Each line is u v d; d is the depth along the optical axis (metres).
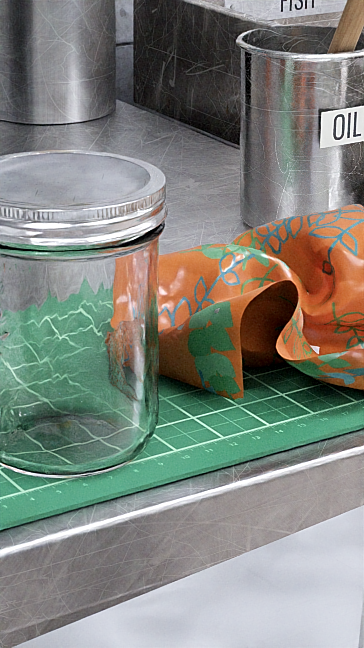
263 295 0.792
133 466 0.731
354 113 1.010
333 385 0.815
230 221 1.061
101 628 0.541
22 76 1.263
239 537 0.734
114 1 1.286
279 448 0.751
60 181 0.707
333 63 0.992
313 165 1.014
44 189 0.696
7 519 0.685
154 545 0.709
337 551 0.590
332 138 1.007
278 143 1.014
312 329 0.855
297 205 1.025
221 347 0.778
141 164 0.721
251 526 0.736
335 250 0.826
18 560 0.672
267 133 1.016
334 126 1.005
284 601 0.558
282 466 0.739
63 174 0.717
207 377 0.793
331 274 0.833
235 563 0.581
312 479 0.747
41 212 0.662
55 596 0.688
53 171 0.721
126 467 0.730
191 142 1.234
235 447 0.749
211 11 1.274
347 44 0.993
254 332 0.808
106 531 0.692
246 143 1.034
